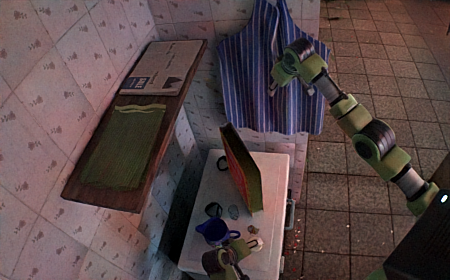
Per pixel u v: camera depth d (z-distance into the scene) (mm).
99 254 775
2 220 459
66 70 618
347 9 3529
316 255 1676
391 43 2930
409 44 2887
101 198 597
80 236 695
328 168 2055
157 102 771
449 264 291
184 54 887
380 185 1896
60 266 616
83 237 706
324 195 1925
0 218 455
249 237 1106
